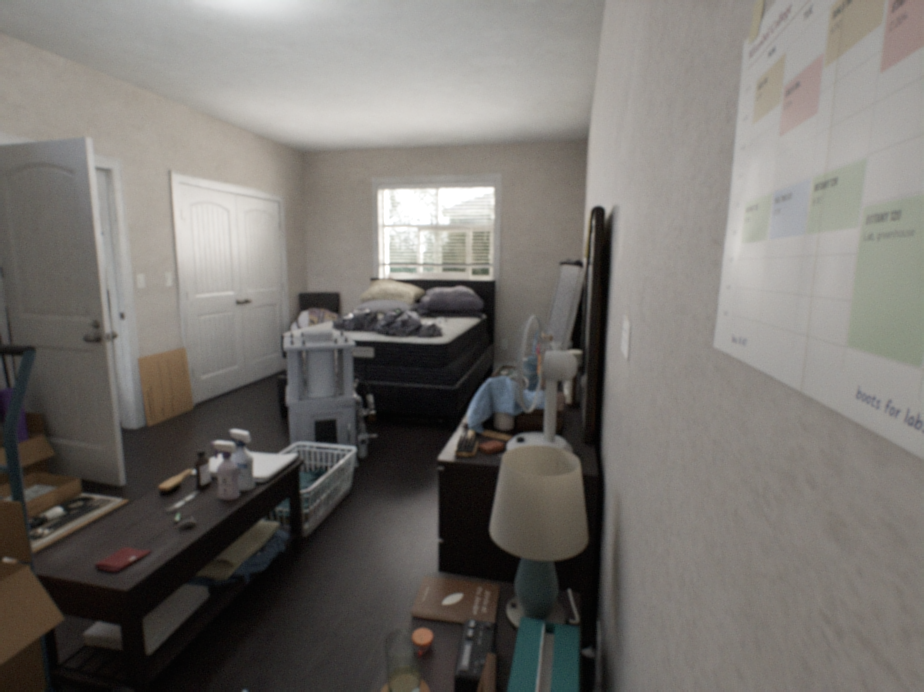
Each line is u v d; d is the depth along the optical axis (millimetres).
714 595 360
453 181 5895
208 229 4737
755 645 282
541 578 1079
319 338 3238
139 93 3922
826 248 218
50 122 3270
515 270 5899
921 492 156
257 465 2182
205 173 4655
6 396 2834
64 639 1801
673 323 542
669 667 494
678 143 555
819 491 219
